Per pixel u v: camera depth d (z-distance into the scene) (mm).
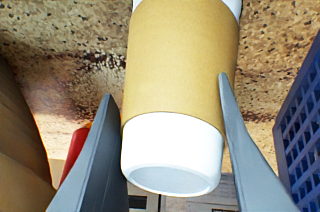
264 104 263
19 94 215
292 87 234
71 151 312
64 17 197
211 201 1395
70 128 329
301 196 220
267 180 81
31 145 189
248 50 209
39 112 304
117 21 196
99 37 209
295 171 231
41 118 314
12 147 165
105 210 109
